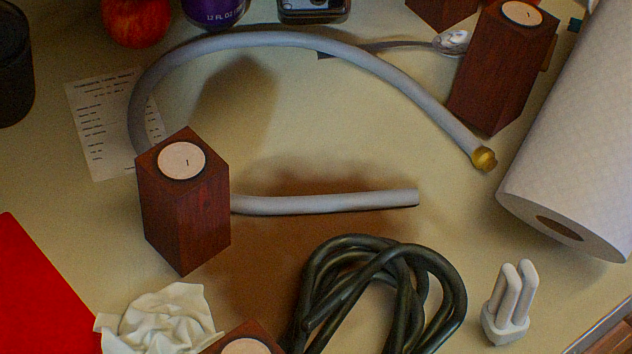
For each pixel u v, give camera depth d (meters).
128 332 0.935
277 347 0.820
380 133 1.097
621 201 0.917
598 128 0.921
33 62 1.133
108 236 1.012
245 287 0.986
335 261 0.967
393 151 1.084
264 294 0.983
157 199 0.927
